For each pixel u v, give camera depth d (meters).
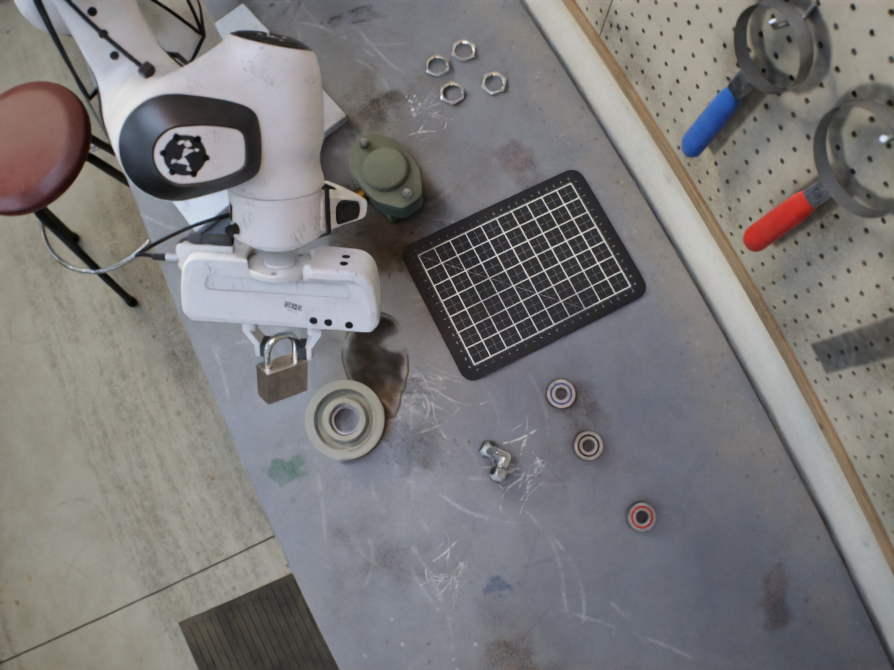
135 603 1.669
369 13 0.995
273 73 0.479
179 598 1.673
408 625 0.823
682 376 0.886
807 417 0.804
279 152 0.513
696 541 0.844
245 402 0.878
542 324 0.896
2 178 1.242
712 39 0.606
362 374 0.885
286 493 0.855
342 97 0.965
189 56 0.738
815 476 0.845
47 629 1.650
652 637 0.820
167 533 1.707
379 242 0.921
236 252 0.605
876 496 0.683
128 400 1.775
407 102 0.964
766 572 0.835
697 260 0.901
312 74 0.502
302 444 0.868
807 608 0.825
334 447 0.844
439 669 0.813
